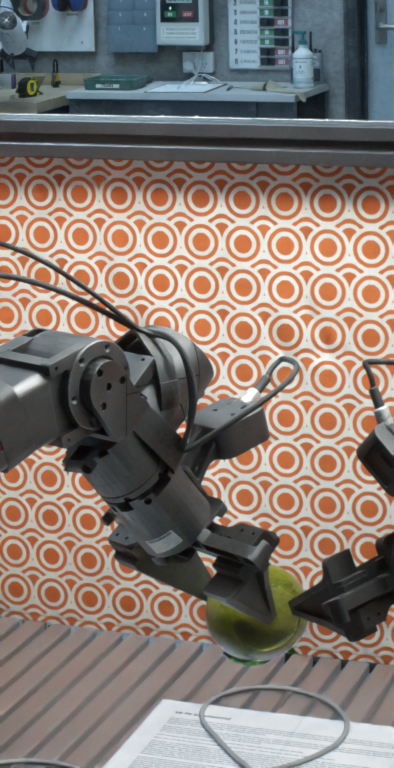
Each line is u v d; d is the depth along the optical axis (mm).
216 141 1909
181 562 1358
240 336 1965
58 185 2026
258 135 1880
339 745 1764
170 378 1313
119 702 1910
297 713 1844
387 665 1950
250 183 1933
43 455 2087
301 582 1980
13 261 2064
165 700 1892
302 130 1859
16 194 2049
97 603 2089
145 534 1330
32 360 1245
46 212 2037
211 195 1954
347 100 6857
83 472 1294
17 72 7413
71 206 2023
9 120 1994
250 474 1985
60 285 2044
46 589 2113
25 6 7313
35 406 1227
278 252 1932
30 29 7320
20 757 1773
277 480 1973
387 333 1896
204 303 1976
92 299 2031
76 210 2022
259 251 1941
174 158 1922
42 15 7253
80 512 2079
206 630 2037
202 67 7043
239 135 1888
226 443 1349
